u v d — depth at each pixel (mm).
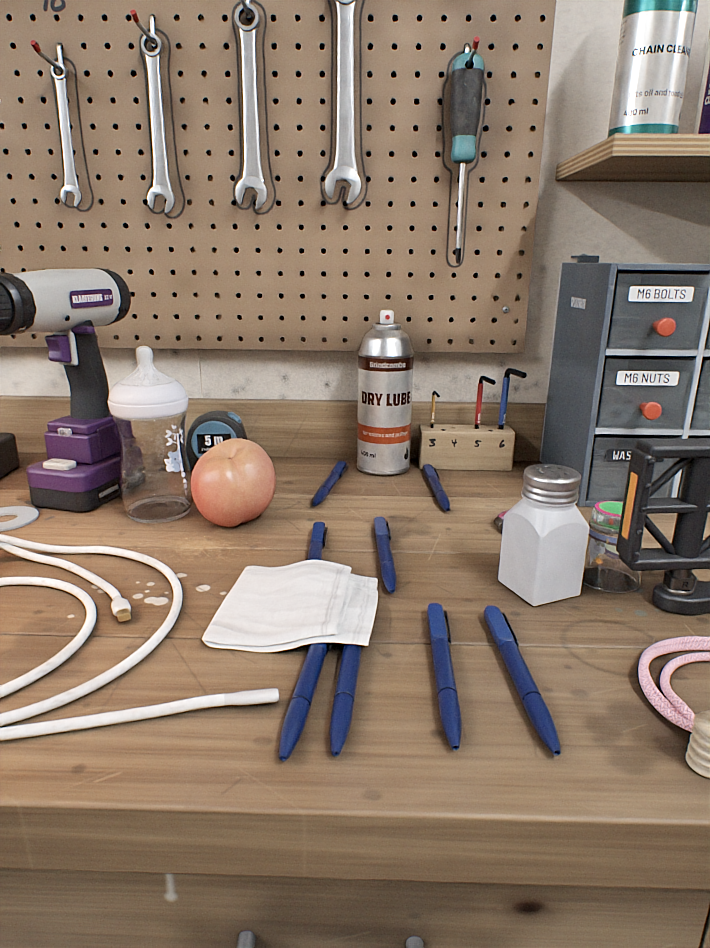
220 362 803
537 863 295
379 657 401
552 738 322
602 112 702
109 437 655
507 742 331
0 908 361
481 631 431
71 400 653
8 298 523
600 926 353
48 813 293
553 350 751
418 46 686
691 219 735
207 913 358
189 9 659
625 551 444
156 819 292
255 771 311
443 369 798
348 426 799
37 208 725
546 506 448
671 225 737
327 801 294
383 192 710
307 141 696
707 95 621
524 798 297
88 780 305
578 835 289
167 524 600
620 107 601
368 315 754
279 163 703
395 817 288
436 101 680
